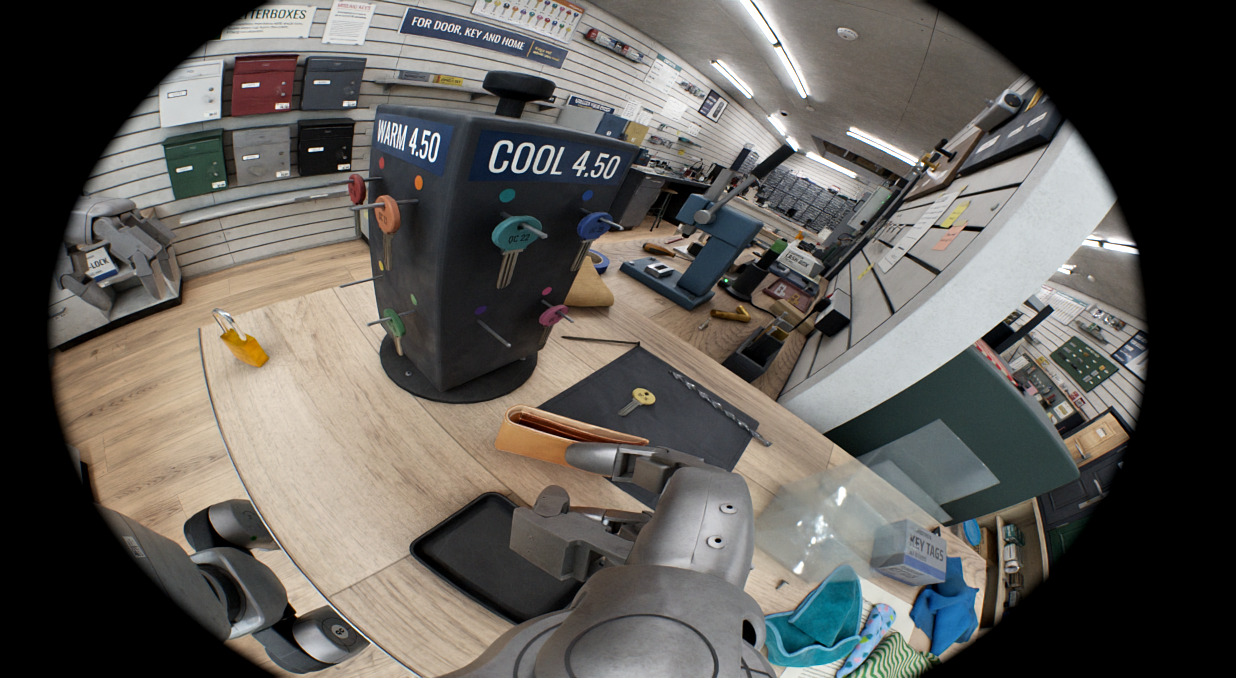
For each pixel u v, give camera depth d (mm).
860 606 180
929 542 221
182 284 1040
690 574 60
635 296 666
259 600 134
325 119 1052
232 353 230
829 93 1605
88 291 80
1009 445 290
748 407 409
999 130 233
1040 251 168
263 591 151
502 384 319
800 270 1344
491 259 182
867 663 103
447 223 139
